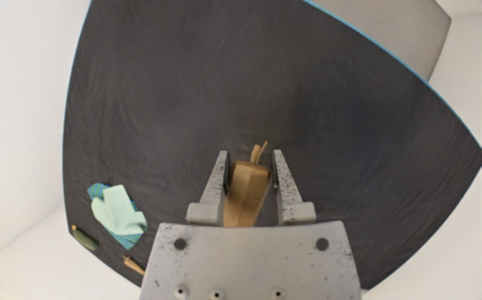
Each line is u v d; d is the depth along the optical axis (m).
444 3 0.773
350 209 0.364
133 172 0.447
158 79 0.381
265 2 0.315
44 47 0.437
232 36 0.338
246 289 0.061
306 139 0.352
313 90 0.332
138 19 0.363
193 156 0.402
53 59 0.495
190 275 0.066
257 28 0.328
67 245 0.660
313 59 0.321
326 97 0.330
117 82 0.402
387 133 0.320
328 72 0.321
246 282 0.064
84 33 0.396
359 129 0.329
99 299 0.518
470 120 0.543
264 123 0.360
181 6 0.342
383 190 0.342
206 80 0.364
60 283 0.449
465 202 0.401
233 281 0.064
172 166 0.419
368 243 0.374
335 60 0.314
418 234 0.344
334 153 0.347
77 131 0.465
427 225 0.334
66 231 0.722
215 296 0.057
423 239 0.343
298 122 0.349
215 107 0.371
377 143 0.327
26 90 0.430
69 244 0.673
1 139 0.364
